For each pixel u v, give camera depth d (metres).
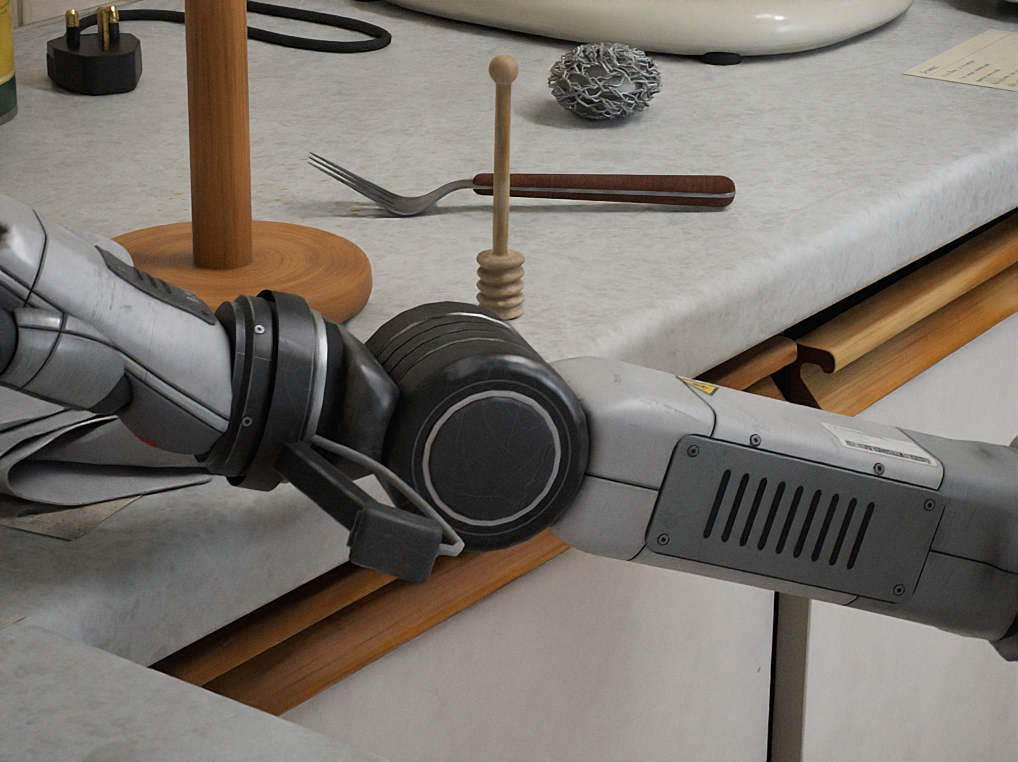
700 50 1.490
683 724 1.229
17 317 0.798
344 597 0.980
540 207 1.238
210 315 0.844
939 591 0.930
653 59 1.502
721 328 1.142
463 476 0.857
